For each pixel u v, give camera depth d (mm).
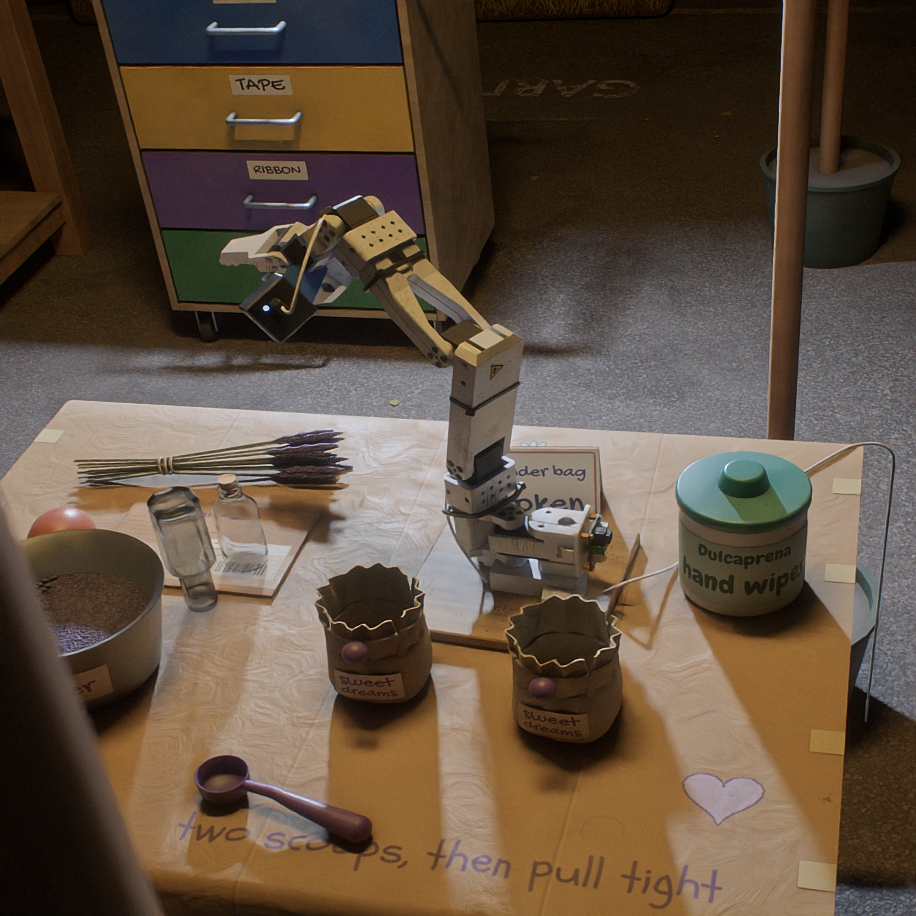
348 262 1158
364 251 1142
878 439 2608
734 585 1210
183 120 2729
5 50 3169
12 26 3128
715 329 2961
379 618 1221
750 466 1197
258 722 1184
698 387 2794
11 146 4081
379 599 1206
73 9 4841
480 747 1141
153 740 1178
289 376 2955
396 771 1129
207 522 1404
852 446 1418
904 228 3242
